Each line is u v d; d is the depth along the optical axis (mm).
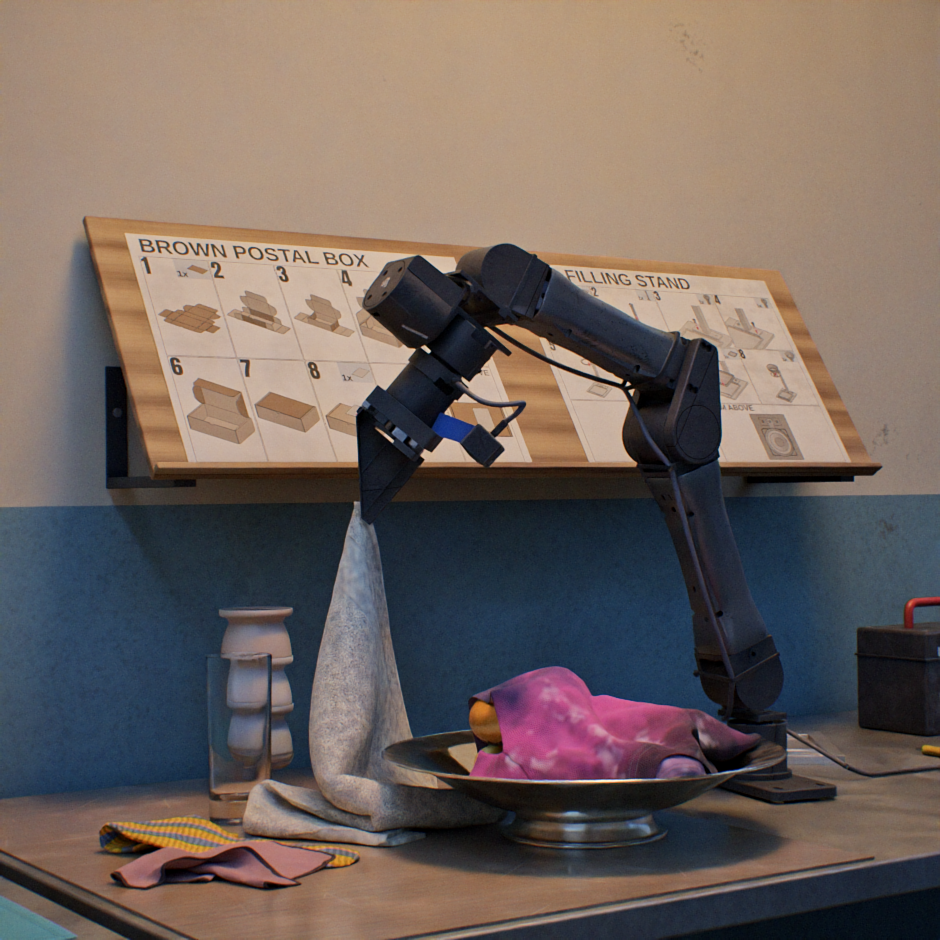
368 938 1247
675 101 2411
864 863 1490
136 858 1535
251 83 2063
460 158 2219
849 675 2563
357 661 1655
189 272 1957
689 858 1507
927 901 2640
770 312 2420
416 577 2169
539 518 2271
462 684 2202
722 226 2451
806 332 2434
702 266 2407
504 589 2239
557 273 1729
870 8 2619
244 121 2057
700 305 2355
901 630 2286
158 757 1981
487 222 2239
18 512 1901
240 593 2041
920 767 1968
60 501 1926
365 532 1703
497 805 1558
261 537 2057
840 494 2561
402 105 2174
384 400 1655
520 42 2273
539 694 1602
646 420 1816
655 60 2394
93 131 1957
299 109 2097
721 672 1847
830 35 2573
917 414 2652
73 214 1942
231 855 1467
